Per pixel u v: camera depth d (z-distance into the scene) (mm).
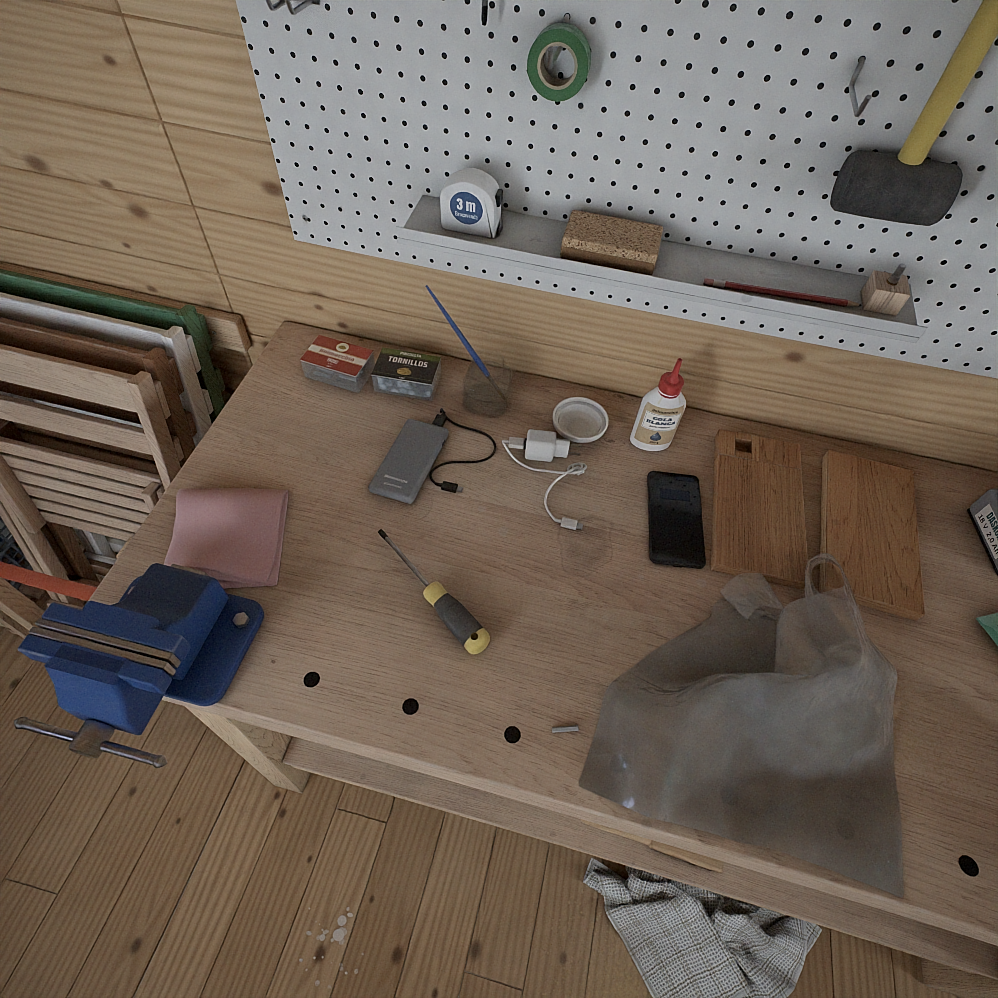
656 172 737
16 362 1062
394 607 807
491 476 932
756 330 866
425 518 885
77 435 1149
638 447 973
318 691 743
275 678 749
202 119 853
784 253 774
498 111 727
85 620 649
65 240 1097
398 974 1306
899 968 1356
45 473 1230
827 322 723
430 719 731
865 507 906
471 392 1026
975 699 776
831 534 877
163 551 837
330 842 1432
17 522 1322
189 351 1088
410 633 788
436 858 1423
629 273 735
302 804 1472
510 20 656
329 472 922
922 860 675
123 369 1086
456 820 1467
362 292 1015
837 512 899
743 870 1222
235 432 956
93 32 800
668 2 614
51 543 1461
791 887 1210
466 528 879
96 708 643
